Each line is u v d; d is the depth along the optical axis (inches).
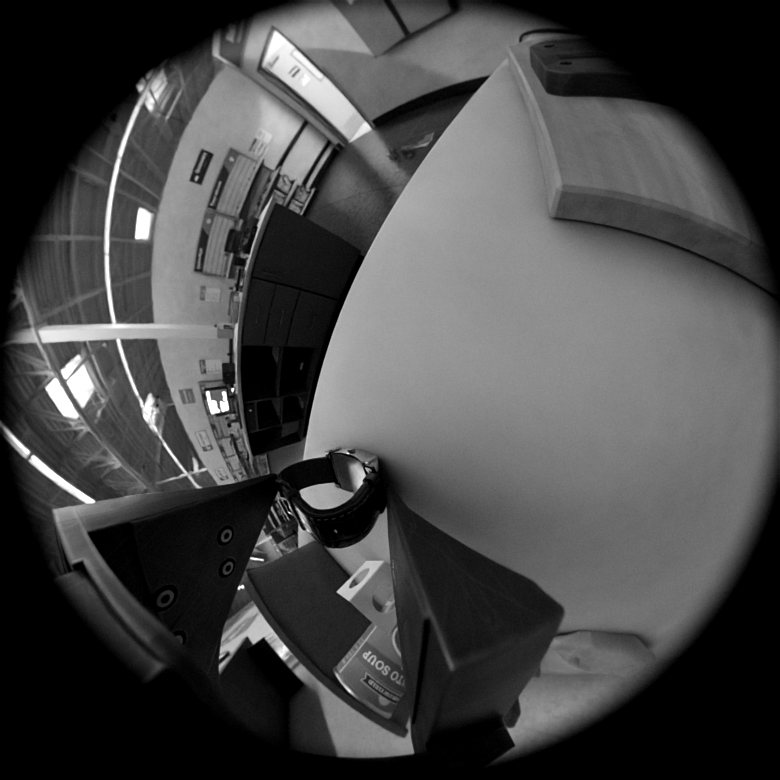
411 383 2.75
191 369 83.20
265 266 27.33
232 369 43.55
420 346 2.59
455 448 2.40
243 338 33.49
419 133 25.38
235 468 172.57
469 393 2.23
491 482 2.07
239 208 45.63
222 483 159.99
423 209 2.14
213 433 124.48
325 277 42.04
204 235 43.88
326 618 3.79
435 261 2.24
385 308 2.90
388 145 34.32
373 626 2.66
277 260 28.58
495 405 2.02
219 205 38.51
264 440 68.76
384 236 2.72
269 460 209.41
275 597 3.65
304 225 26.94
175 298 50.39
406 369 2.78
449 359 2.35
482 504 2.15
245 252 24.70
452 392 2.37
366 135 39.92
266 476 2.42
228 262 64.81
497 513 1.99
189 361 79.23
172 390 72.29
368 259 3.02
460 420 2.33
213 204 35.22
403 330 2.73
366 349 3.26
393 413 3.03
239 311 28.60
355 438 3.76
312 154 49.43
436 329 2.41
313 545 8.13
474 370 2.16
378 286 2.94
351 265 45.36
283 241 26.37
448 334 2.31
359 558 5.23
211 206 35.16
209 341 88.57
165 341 55.66
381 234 2.75
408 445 2.91
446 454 2.50
